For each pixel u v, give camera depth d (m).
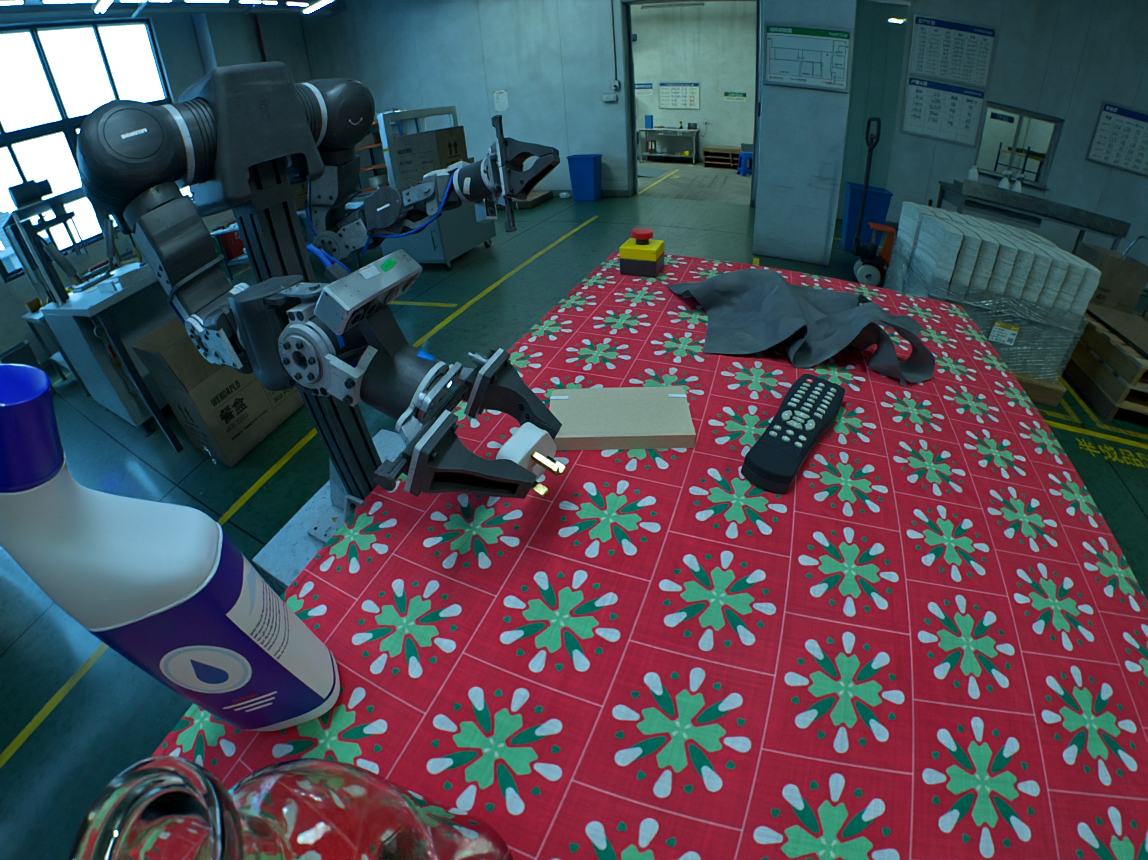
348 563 0.343
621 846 0.180
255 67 0.351
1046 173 3.230
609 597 0.312
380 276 0.286
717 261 0.865
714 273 0.808
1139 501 1.116
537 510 0.383
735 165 9.065
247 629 0.180
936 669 0.229
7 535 0.099
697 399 0.493
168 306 1.947
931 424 0.430
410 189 0.585
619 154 5.251
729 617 0.290
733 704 0.240
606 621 0.297
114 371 1.712
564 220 4.620
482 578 0.331
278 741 0.222
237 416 1.709
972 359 0.539
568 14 4.256
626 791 0.205
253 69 0.350
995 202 2.611
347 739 0.228
